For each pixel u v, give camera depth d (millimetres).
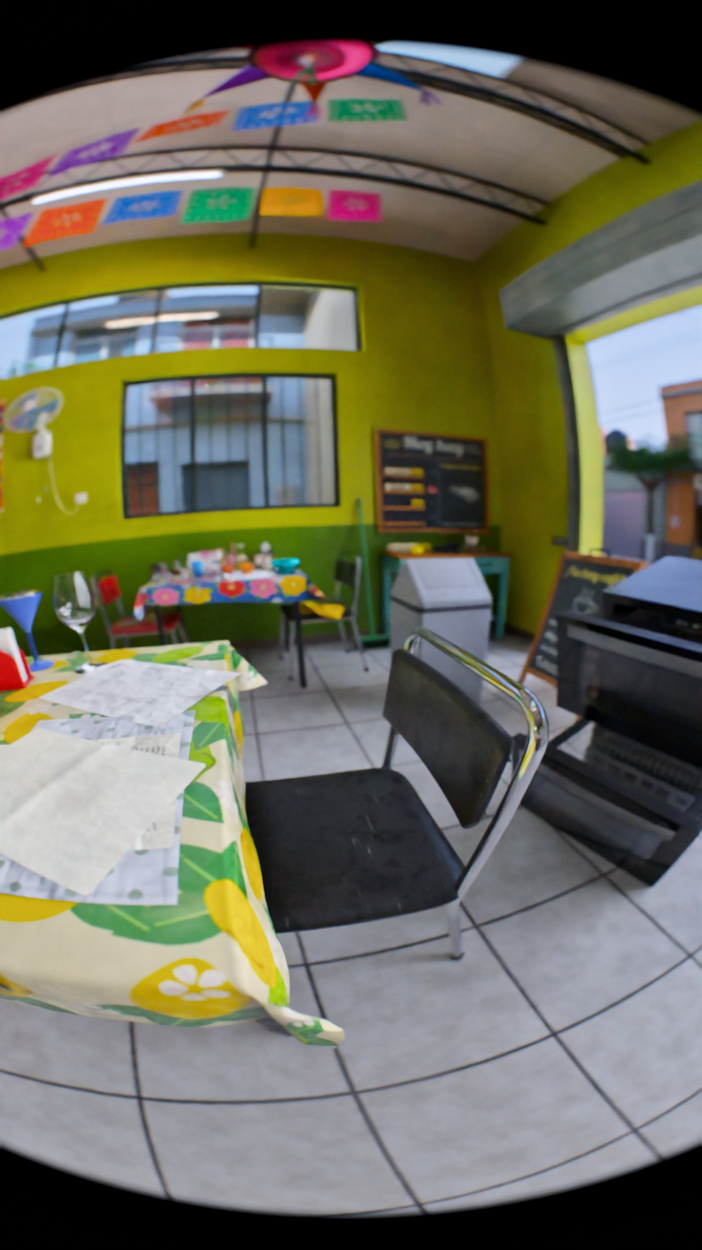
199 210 760
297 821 636
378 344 2346
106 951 152
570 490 2197
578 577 1786
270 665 2587
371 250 1948
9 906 166
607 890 722
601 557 1644
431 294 2229
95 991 118
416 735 606
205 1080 229
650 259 700
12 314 1514
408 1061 310
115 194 778
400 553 2766
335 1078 268
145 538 2490
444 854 543
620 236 694
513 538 2978
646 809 666
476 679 1865
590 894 724
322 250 1881
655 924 556
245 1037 370
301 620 2239
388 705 711
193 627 2784
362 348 2357
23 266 1250
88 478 2238
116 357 1945
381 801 691
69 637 2563
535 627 2884
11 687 575
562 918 665
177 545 2564
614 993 388
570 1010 377
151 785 353
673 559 1162
